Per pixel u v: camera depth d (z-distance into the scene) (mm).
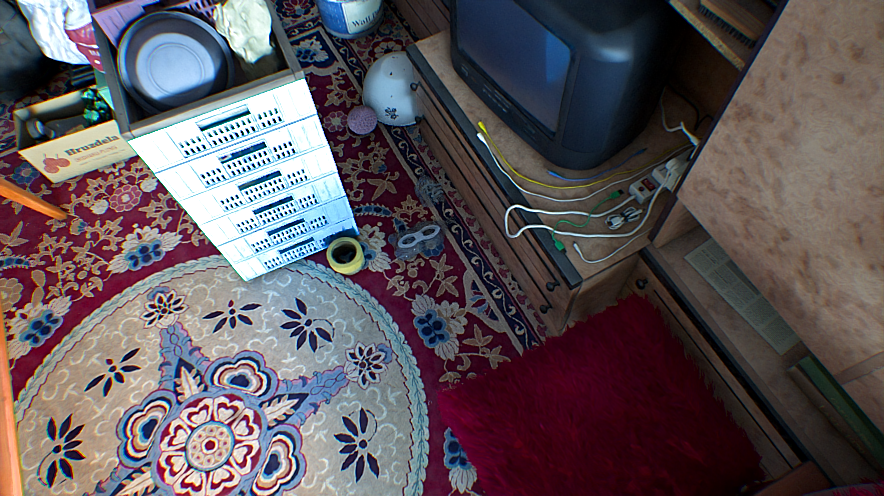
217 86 1379
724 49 996
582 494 1288
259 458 1716
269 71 1422
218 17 1265
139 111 1416
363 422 1752
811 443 1265
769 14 1019
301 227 1848
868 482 1015
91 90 2141
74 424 1778
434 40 1834
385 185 2129
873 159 814
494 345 1846
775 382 1325
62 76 2419
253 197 1632
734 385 1404
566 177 1590
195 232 2066
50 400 1814
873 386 1005
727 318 1396
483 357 1830
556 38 1287
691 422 1352
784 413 1295
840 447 1260
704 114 1671
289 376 1823
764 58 901
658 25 1235
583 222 1526
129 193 2149
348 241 1933
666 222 1388
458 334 1866
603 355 1424
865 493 903
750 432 1435
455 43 1671
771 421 1304
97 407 1799
